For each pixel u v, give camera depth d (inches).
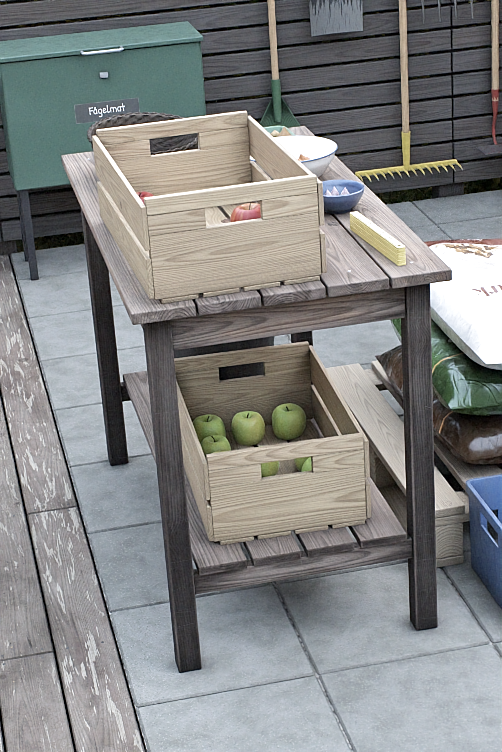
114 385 155.25
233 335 116.06
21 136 200.33
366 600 133.21
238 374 144.45
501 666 123.45
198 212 111.22
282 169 121.41
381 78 219.30
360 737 116.52
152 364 115.12
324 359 179.03
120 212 121.38
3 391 176.56
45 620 133.54
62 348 186.65
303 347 141.16
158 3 209.14
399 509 145.14
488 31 220.05
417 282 115.42
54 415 170.55
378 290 115.03
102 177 125.49
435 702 119.79
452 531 136.05
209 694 122.84
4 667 127.60
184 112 203.61
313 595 134.43
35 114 199.69
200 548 124.97
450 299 141.90
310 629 129.79
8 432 171.88
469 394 137.25
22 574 140.57
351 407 154.18
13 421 169.33
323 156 133.52
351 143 221.83
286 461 136.78
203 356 139.87
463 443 139.00
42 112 199.78
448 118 224.47
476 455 138.48
